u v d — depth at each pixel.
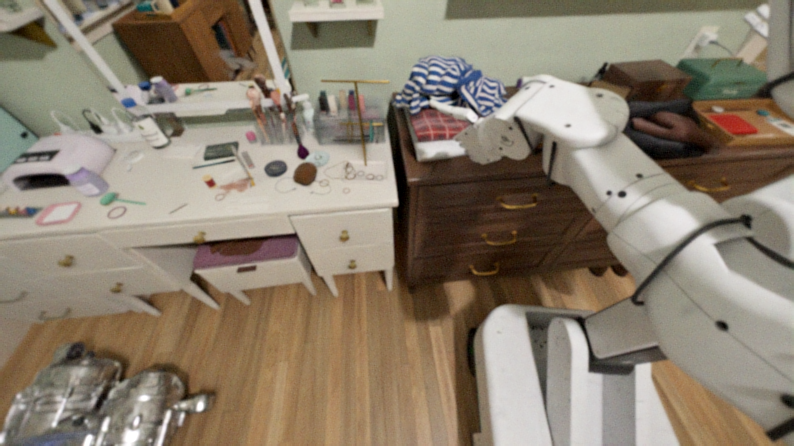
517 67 1.072
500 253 1.174
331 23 0.891
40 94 0.952
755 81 0.986
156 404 0.958
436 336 1.302
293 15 0.758
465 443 1.058
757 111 0.966
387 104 1.128
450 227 0.981
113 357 1.238
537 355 1.058
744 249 0.219
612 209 0.283
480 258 1.199
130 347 1.263
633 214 0.262
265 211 0.823
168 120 1.033
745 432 1.084
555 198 0.935
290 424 1.091
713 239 0.220
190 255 1.179
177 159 0.968
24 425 0.880
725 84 0.985
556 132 0.314
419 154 0.784
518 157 0.411
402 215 1.223
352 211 0.873
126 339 1.285
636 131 0.852
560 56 1.059
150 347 1.264
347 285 1.459
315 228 0.906
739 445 1.060
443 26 0.935
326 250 1.013
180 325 1.326
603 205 0.291
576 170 0.320
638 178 0.273
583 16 0.961
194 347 1.265
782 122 0.930
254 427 1.085
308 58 0.962
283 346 1.270
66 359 1.086
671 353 0.220
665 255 0.238
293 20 0.767
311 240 0.955
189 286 1.170
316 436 1.068
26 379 1.182
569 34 1.001
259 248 1.080
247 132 1.008
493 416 0.816
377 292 1.438
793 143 0.864
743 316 0.183
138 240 0.850
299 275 1.206
